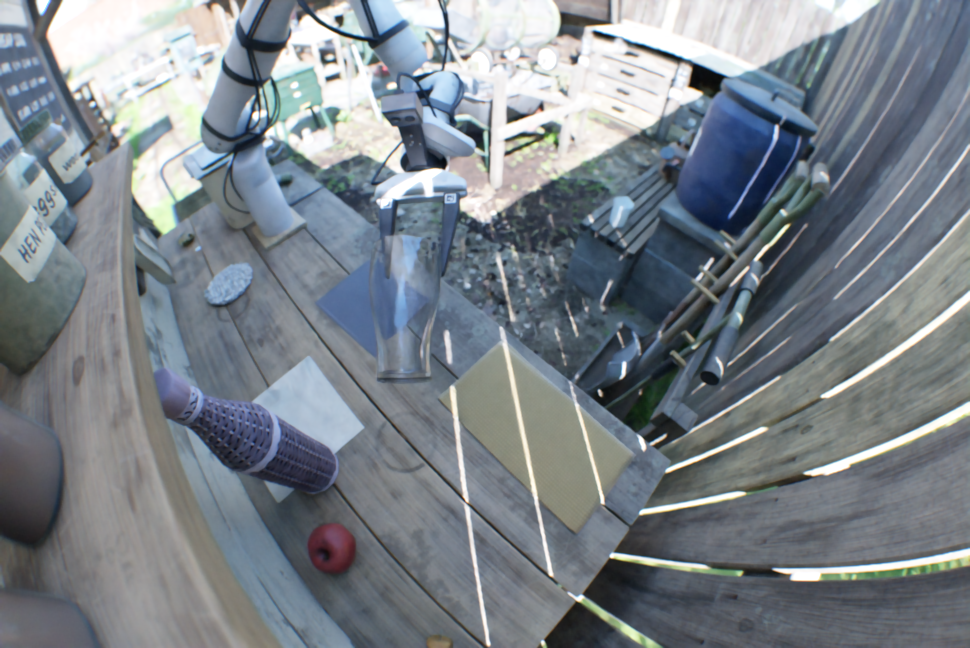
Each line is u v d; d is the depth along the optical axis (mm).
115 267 145
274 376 529
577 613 521
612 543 415
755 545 278
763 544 267
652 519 596
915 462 144
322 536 348
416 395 530
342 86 3659
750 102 774
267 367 538
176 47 2873
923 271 221
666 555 438
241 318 593
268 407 496
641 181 1707
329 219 769
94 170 248
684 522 470
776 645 153
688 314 855
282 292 635
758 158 860
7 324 75
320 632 291
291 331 583
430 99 449
